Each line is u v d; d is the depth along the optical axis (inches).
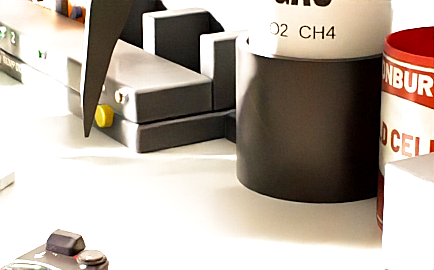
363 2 25.94
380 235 25.00
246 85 27.18
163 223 25.78
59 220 25.99
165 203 26.99
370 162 26.88
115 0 15.98
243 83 27.32
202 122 31.18
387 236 21.17
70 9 39.26
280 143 26.75
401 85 23.49
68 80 33.75
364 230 25.29
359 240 24.74
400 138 23.82
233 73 31.27
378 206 25.23
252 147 27.43
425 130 23.28
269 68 26.38
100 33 16.17
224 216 26.17
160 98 30.28
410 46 25.65
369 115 26.49
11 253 24.19
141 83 30.53
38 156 30.40
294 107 26.31
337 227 25.47
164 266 23.51
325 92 26.06
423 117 23.23
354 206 26.71
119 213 26.39
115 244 24.63
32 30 37.08
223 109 31.45
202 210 26.54
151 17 33.71
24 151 30.82
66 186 28.15
